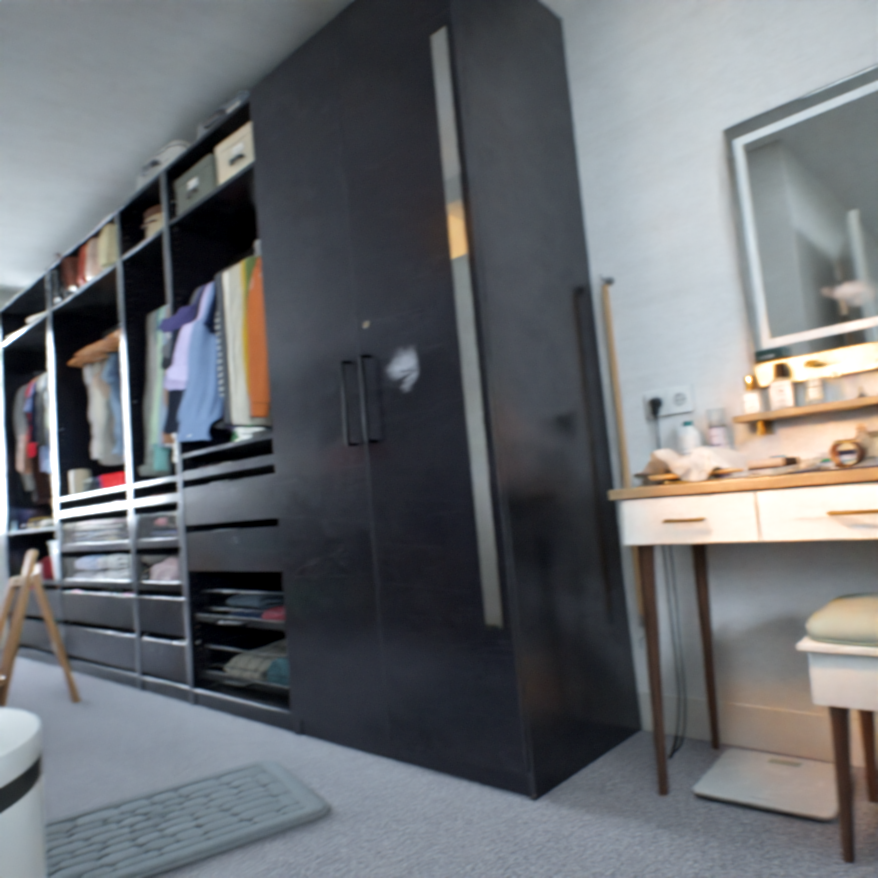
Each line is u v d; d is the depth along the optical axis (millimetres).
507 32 2053
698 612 1936
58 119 3050
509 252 1911
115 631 3984
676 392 2051
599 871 1358
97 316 4223
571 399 2056
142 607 3192
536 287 1992
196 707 2831
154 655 3105
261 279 2686
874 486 1328
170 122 3149
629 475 2125
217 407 2904
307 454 2295
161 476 3283
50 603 4020
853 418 1746
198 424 2862
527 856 1438
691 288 2033
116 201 3859
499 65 1997
